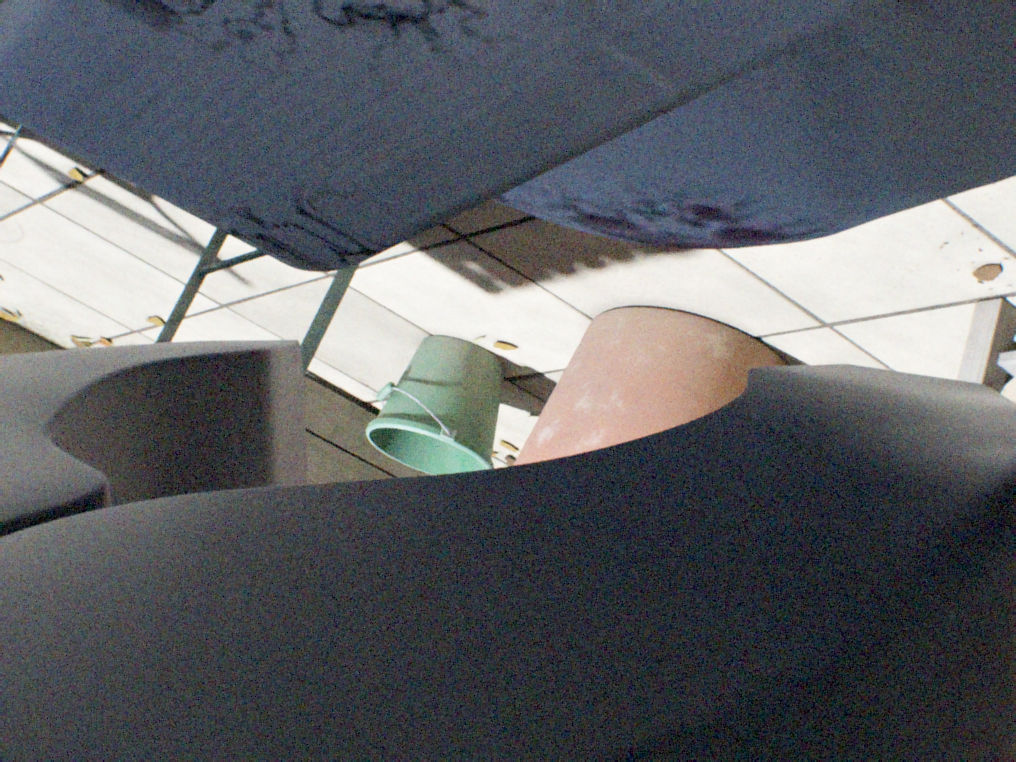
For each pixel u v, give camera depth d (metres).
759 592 0.092
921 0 0.134
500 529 0.101
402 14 0.080
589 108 0.083
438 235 2.786
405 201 0.099
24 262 3.559
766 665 0.083
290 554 0.097
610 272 2.712
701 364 2.704
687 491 0.107
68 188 3.112
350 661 0.084
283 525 0.102
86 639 0.087
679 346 2.717
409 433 3.288
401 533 0.101
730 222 0.179
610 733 0.077
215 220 0.112
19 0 0.096
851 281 2.485
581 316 2.905
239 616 0.089
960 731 0.102
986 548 0.102
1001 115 0.146
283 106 0.093
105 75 0.096
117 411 0.138
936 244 2.310
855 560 0.096
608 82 0.080
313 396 3.617
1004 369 2.371
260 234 0.111
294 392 0.181
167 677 0.083
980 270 2.323
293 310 3.318
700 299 2.698
